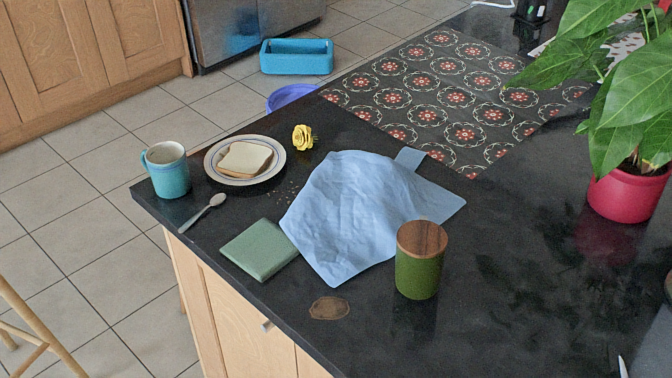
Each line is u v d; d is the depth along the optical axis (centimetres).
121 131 310.5
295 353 122.5
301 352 119.4
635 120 89.6
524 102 159.6
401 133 150.4
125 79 319.3
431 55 178.8
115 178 282.8
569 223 126.4
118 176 283.8
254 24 348.8
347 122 154.4
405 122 153.9
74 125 315.0
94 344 215.2
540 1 188.6
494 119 154.1
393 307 111.0
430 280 107.1
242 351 148.8
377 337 106.2
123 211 266.1
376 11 408.2
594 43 111.6
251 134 151.2
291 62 343.0
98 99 321.2
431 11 406.9
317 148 146.6
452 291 113.6
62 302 229.3
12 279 238.1
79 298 230.6
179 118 318.3
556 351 103.6
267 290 114.4
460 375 100.5
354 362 102.6
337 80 169.5
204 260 123.9
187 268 146.5
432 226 107.6
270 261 118.3
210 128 311.2
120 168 288.2
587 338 105.4
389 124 153.3
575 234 124.0
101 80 309.9
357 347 104.8
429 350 104.1
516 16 195.7
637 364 101.5
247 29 346.9
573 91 163.4
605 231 124.5
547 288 113.7
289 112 158.1
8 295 167.1
